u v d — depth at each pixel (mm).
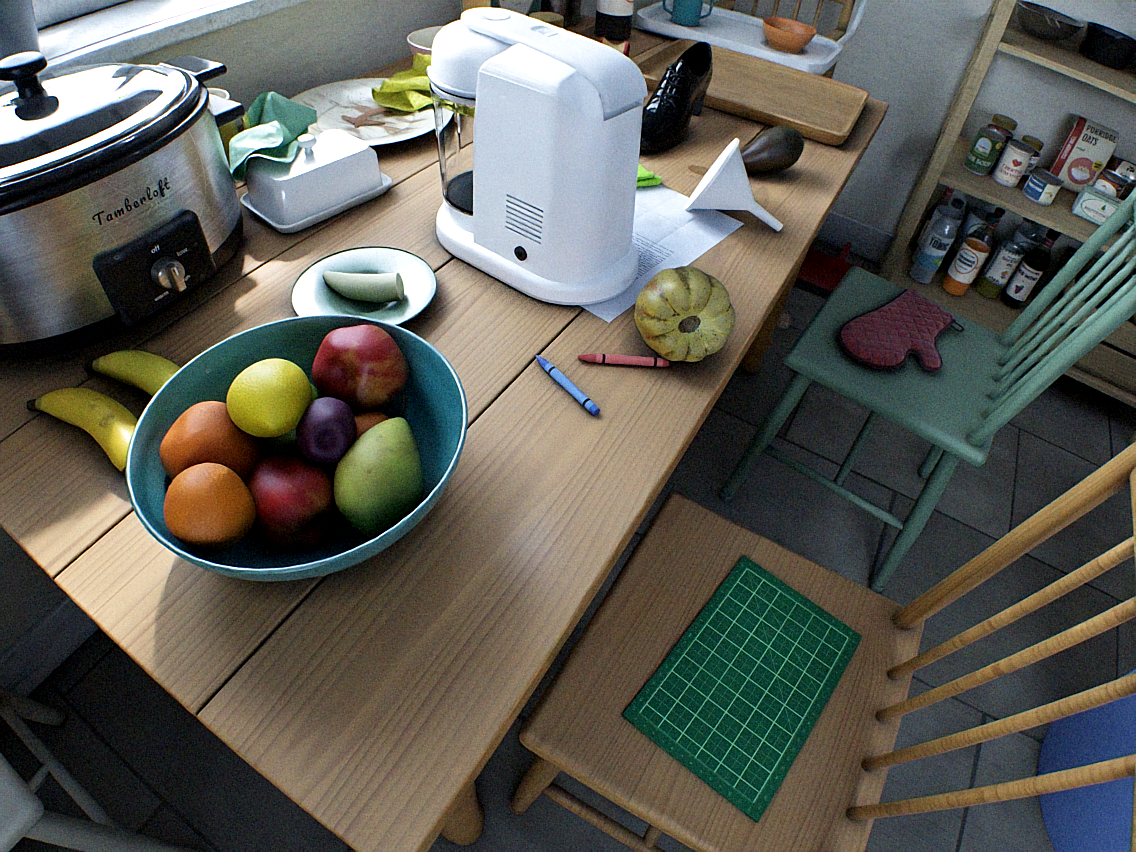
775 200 886
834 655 751
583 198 599
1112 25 1408
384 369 475
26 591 961
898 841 994
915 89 1798
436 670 415
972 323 1248
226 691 391
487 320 655
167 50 812
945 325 1202
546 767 765
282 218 722
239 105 658
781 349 1831
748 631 765
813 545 1392
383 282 627
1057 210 1528
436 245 739
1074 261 1044
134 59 777
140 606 421
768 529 1412
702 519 874
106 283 530
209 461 413
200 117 574
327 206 753
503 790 1018
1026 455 1634
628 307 689
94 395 508
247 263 691
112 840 704
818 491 1495
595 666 725
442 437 493
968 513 1486
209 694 388
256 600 435
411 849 343
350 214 772
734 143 767
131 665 1084
